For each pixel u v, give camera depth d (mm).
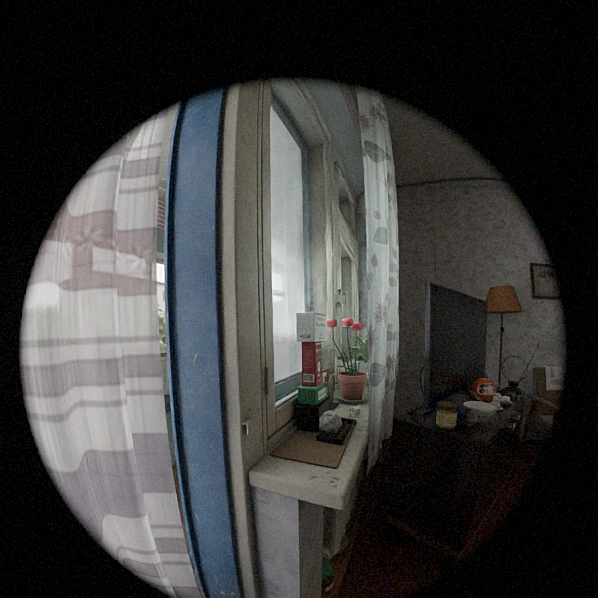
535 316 1914
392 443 1123
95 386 420
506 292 1763
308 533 541
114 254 418
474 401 1080
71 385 398
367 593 860
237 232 474
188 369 532
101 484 434
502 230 1969
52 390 324
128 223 498
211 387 507
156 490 535
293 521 487
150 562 448
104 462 430
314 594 611
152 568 448
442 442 926
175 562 543
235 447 508
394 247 930
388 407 971
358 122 1357
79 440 397
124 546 445
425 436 987
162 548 537
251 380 529
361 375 1068
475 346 1390
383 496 1547
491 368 2122
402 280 2410
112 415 426
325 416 659
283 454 578
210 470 530
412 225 2319
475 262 2110
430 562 976
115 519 440
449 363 1134
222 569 553
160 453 533
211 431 518
